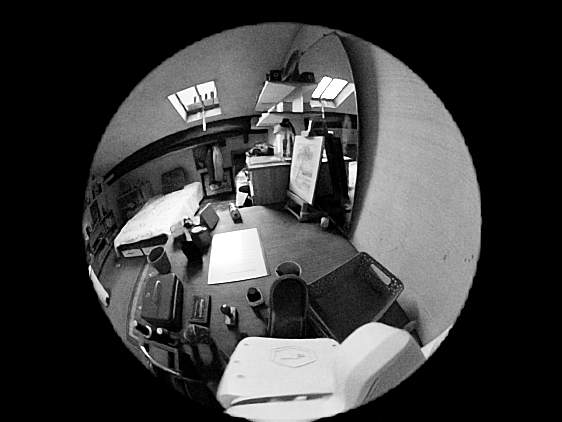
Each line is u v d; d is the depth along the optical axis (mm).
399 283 318
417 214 293
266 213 911
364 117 391
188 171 2797
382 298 379
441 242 209
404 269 350
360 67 253
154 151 1717
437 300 186
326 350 89
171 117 1260
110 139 576
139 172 2286
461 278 109
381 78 212
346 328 321
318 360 73
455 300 104
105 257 1173
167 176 2397
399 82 158
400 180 336
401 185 337
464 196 114
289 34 373
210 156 2268
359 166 515
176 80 630
